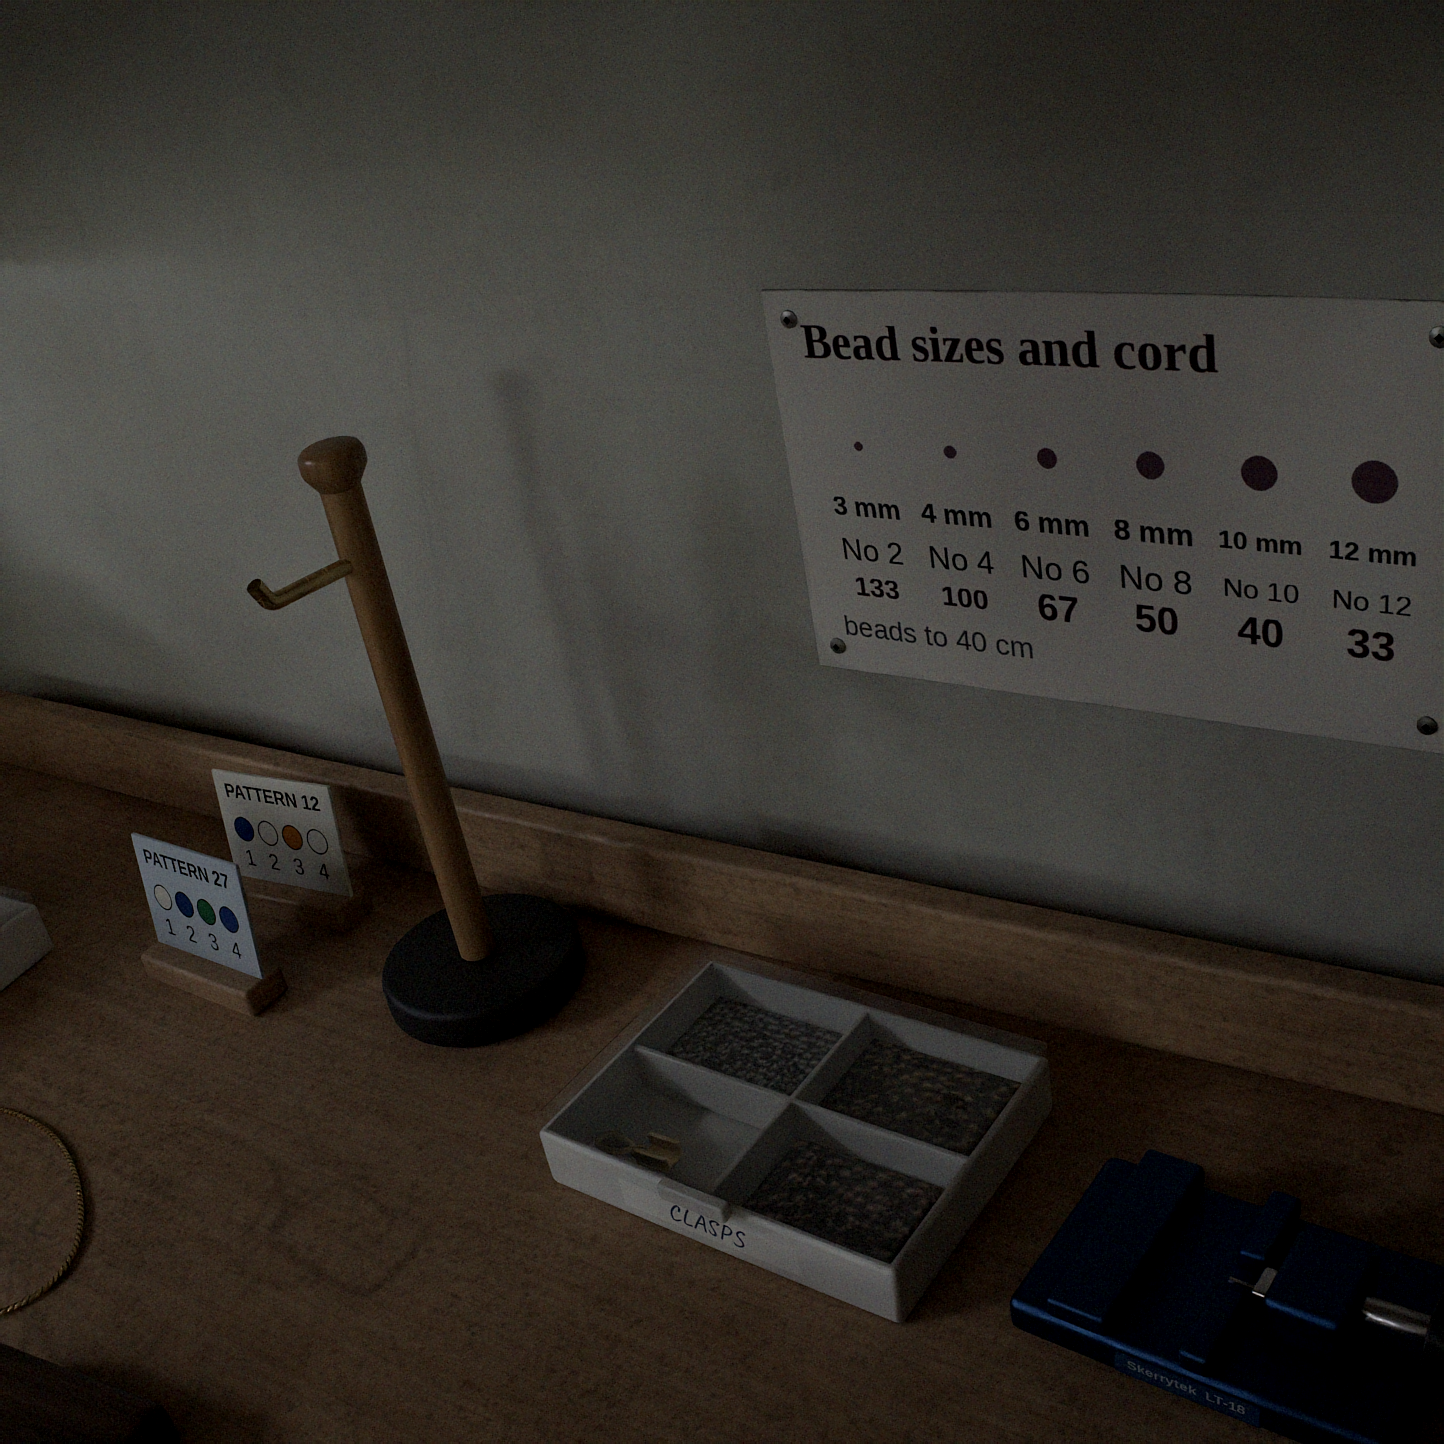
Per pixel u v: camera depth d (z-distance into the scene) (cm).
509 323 56.3
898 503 51.2
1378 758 46.7
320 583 51.6
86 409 72.2
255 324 63.3
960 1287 45.2
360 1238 50.8
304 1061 59.2
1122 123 41.7
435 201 55.3
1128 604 48.5
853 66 44.9
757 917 59.1
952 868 57.8
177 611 76.0
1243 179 40.7
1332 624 45.3
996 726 53.7
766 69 46.3
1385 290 40.2
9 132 65.7
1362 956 50.4
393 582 66.4
